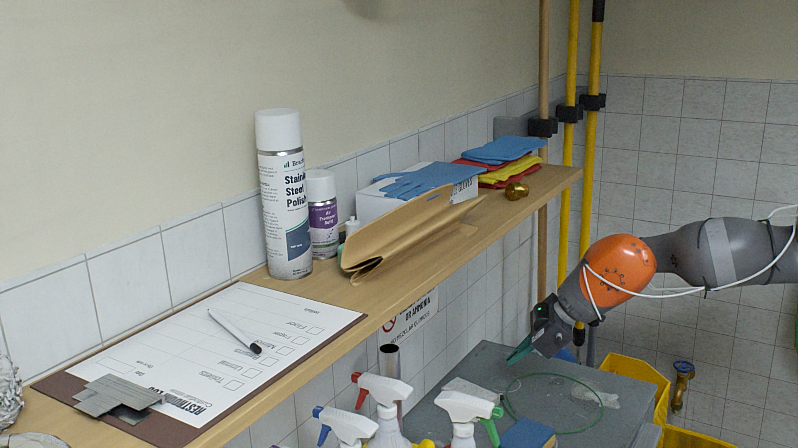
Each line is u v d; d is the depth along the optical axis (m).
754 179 1.948
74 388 0.757
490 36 1.639
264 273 1.045
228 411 0.707
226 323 0.870
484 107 1.652
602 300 1.386
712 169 1.999
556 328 1.412
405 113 1.373
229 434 0.695
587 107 2.014
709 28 1.902
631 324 2.275
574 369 1.698
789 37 1.809
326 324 0.877
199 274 0.966
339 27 1.157
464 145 1.594
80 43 0.775
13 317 0.749
